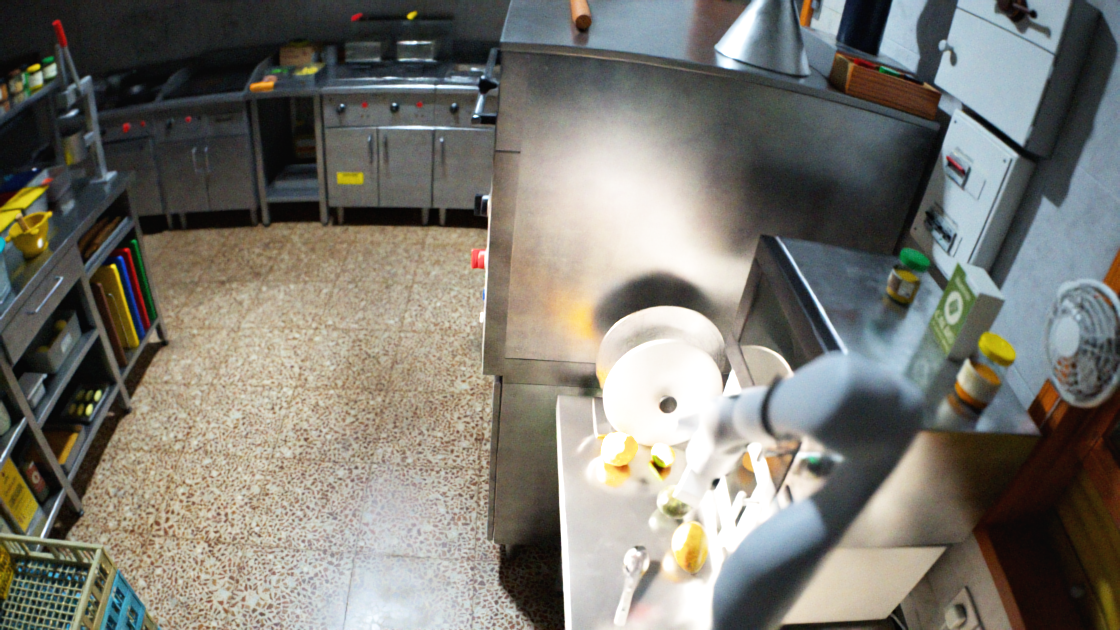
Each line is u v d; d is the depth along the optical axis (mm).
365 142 3198
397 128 3159
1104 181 730
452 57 3432
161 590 1921
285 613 1955
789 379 662
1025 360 970
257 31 3243
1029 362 959
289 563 2084
